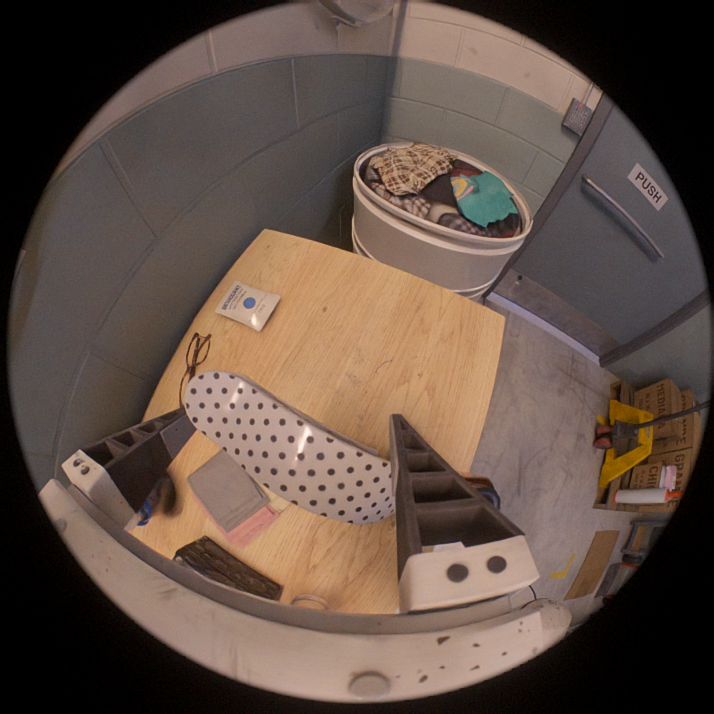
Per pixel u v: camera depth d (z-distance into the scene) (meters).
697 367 0.512
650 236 0.467
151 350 0.334
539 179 0.663
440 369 0.381
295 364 0.376
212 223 0.360
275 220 0.540
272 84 0.251
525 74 0.296
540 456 1.094
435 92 0.538
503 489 1.033
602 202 0.565
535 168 0.632
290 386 0.363
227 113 0.230
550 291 1.190
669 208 0.277
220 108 0.211
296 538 0.277
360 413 0.352
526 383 1.261
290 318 0.405
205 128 0.218
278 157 0.417
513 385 1.255
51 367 0.131
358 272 0.445
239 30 0.096
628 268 0.695
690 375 0.607
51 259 0.098
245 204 0.415
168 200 0.245
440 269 0.613
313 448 0.083
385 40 0.349
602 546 0.750
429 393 0.367
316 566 0.260
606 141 0.329
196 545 0.220
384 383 0.370
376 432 0.343
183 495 0.282
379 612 0.226
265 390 0.109
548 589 0.703
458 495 0.058
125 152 0.128
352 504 0.083
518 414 1.191
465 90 0.480
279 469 0.080
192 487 0.279
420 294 0.432
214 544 0.251
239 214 0.415
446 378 0.376
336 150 0.605
